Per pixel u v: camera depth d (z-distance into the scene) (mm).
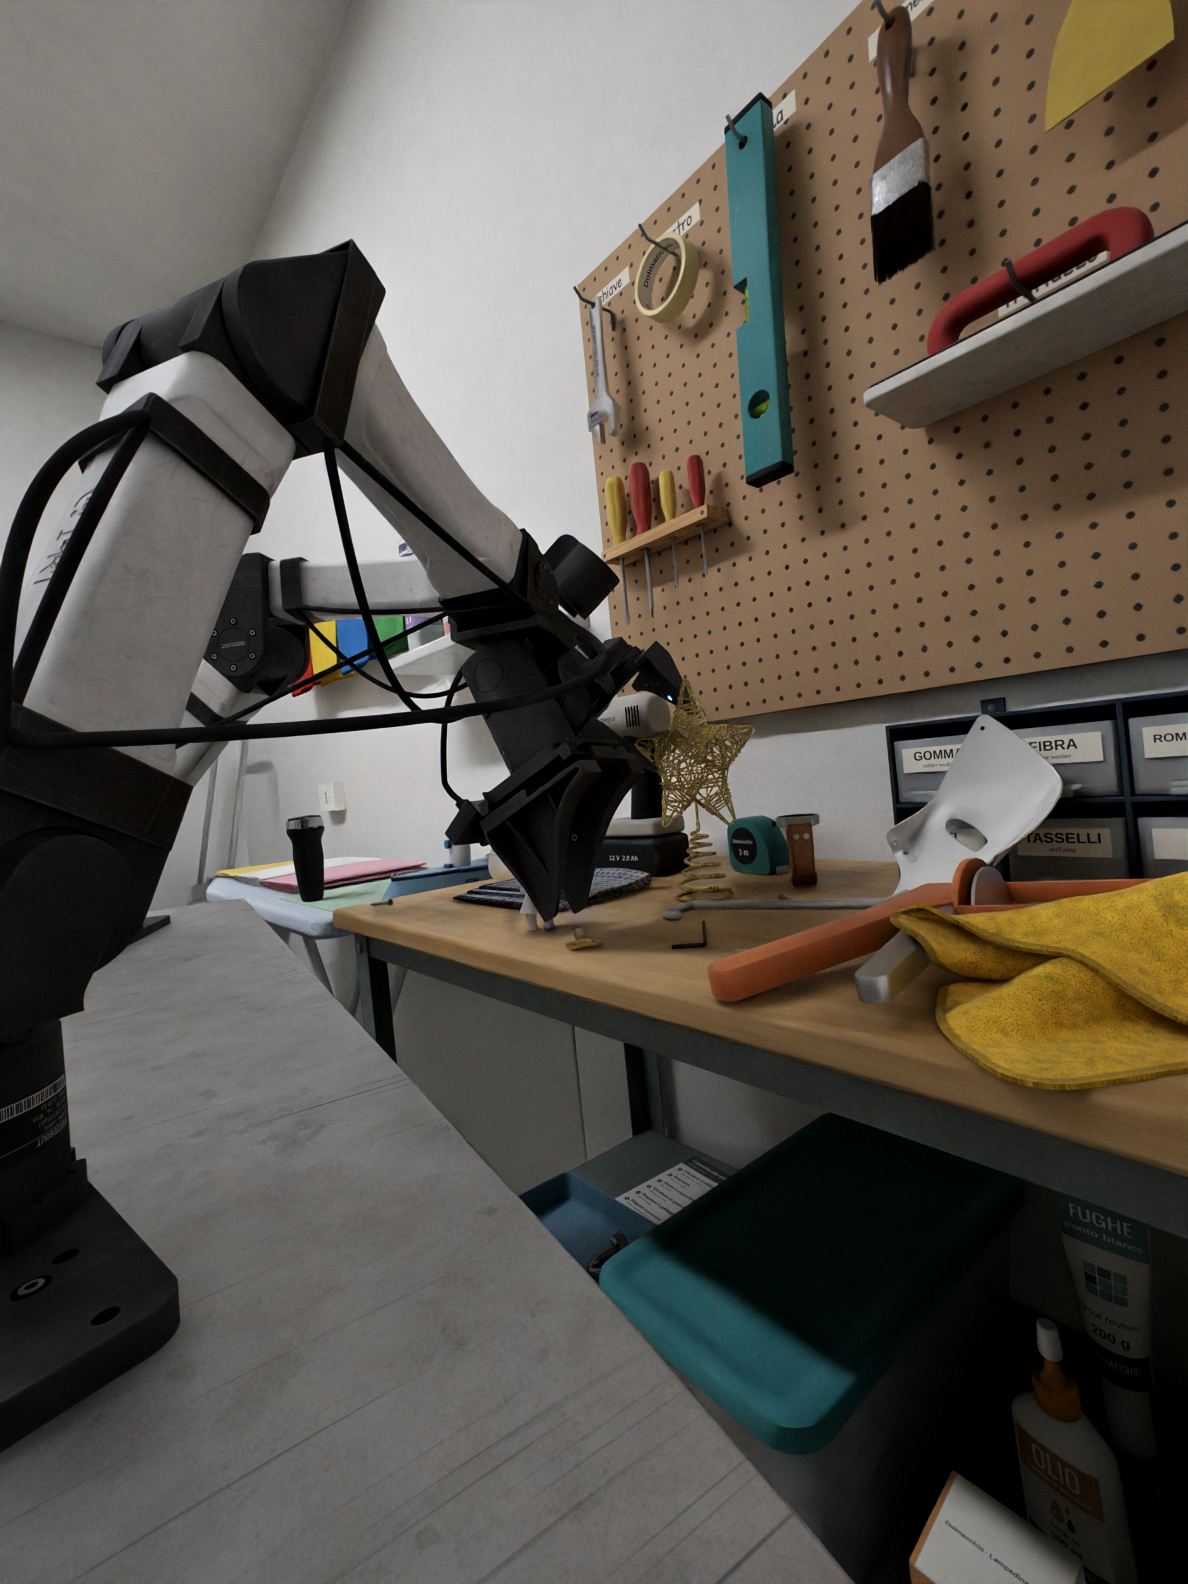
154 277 2308
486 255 1286
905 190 657
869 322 738
